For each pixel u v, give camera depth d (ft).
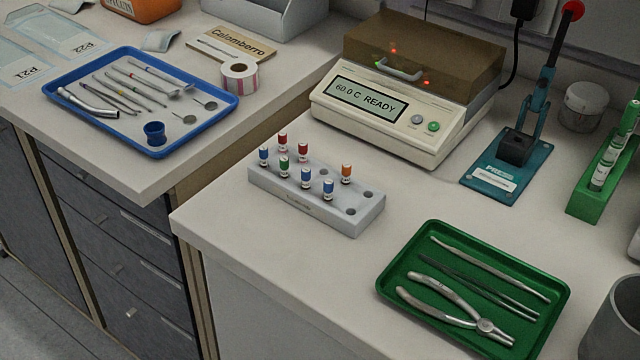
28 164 4.054
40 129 2.983
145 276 3.772
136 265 3.761
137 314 4.304
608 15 2.844
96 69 3.384
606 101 2.919
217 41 3.609
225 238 2.457
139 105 3.132
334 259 2.382
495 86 2.997
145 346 4.629
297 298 2.243
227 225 2.512
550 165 2.831
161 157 2.811
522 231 2.510
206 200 2.622
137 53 3.461
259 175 2.632
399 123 2.769
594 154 2.897
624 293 1.982
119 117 3.051
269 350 2.790
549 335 2.133
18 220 4.919
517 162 2.760
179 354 4.230
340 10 3.953
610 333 1.853
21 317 5.620
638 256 2.347
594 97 2.909
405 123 2.763
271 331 2.661
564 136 3.000
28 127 3.055
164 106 3.103
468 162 2.839
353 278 2.312
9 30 3.727
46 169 3.865
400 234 2.487
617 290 1.950
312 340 2.462
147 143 2.888
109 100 3.162
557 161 2.854
